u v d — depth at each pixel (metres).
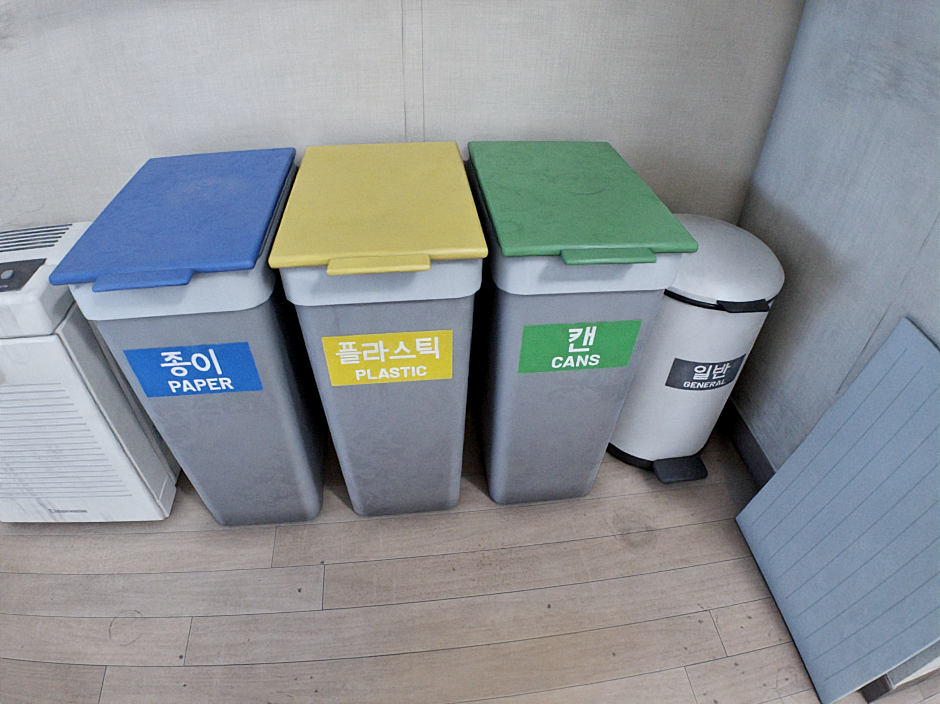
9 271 0.562
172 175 0.664
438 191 0.635
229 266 0.509
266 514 0.840
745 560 0.842
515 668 0.713
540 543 0.861
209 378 0.624
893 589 0.588
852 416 0.682
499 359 0.686
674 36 0.737
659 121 0.826
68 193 0.762
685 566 0.834
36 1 0.567
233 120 0.739
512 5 0.688
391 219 0.578
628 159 0.866
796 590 0.746
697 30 0.734
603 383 0.725
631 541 0.867
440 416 0.727
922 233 0.579
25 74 0.629
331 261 0.516
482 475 0.958
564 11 0.700
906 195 0.596
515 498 0.899
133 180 0.654
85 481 0.749
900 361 0.614
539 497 0.907
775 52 0.764
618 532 0.879
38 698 0.614
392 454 0.772
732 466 0.988
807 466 0.753
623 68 0.764
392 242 0.541
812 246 0.782
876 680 0.648
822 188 0.746
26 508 0.779
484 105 0.779
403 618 0.760
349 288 0.558
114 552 0.802
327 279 0.547
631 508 0.915
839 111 0.688
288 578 0.796
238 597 0.767
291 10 0.653
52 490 0.756
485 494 0.928
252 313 0.573
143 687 0.654
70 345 0.608
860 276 0.690
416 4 0.672
